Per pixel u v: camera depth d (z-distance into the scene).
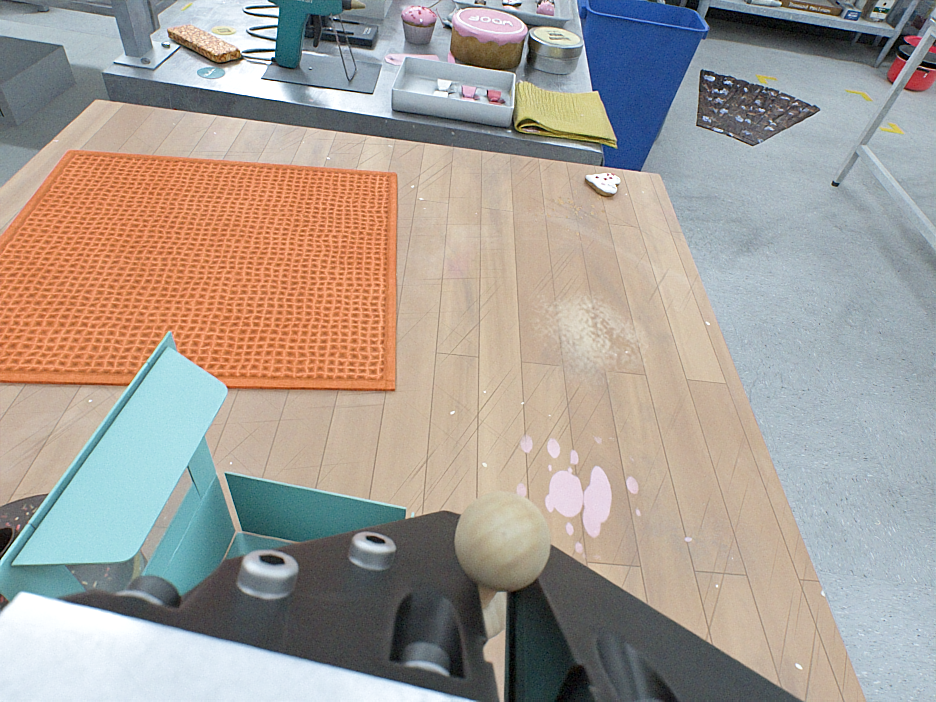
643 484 0.429
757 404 1.790
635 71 2.333
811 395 1.847
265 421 0.425
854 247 2.498
